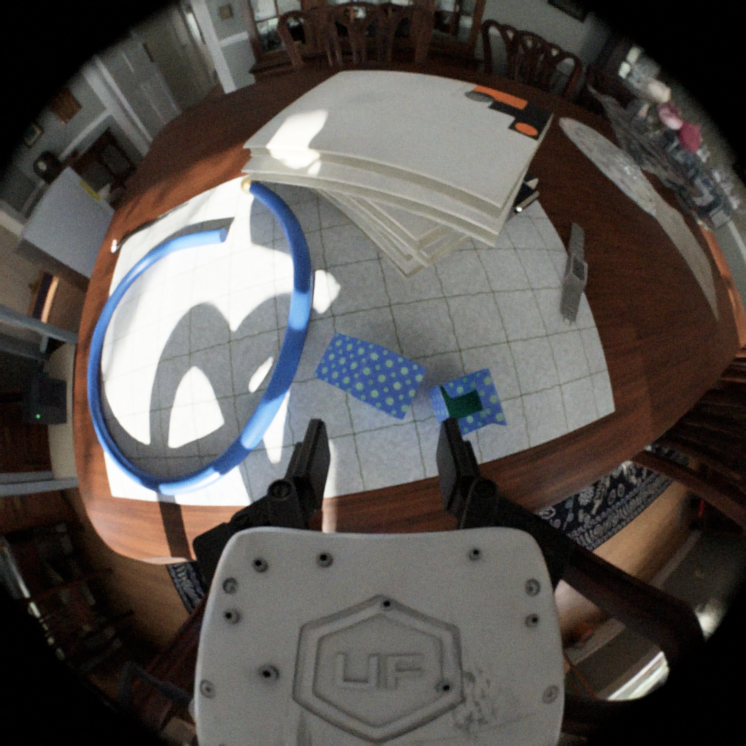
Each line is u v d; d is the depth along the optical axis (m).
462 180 0.102
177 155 0.285
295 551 0.060
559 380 0.210
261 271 0.226
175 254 0.234
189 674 0.087
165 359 0.213
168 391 0.207
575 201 0.257
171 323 0.219
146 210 0.259
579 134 0.310
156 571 0.822
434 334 0.217
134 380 0.211
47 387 0.595
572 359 0.214
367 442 0.203
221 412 0.206
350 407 0.207
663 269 0.246
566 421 0.204
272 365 0.213
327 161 0.135
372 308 0.220
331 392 0.209
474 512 0.083
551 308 0.222
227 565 0.053
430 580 0.052
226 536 0.080
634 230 0.257
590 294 0.230
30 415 0.449
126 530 0.183
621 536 0.846
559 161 0.276
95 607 0.543
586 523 0.875
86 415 0.206
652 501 0.863
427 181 0.115
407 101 0.115
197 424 0.204
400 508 0.197
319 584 0.051
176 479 0.180
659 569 0.741
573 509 0.893
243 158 0.267
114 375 0.212
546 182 0.261
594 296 0.230
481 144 0.102
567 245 0.241
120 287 0.214
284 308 0.221
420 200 0.121
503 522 0.082
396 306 0.221
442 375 0.211
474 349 0.214
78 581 0.457
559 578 0.057
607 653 0.432
